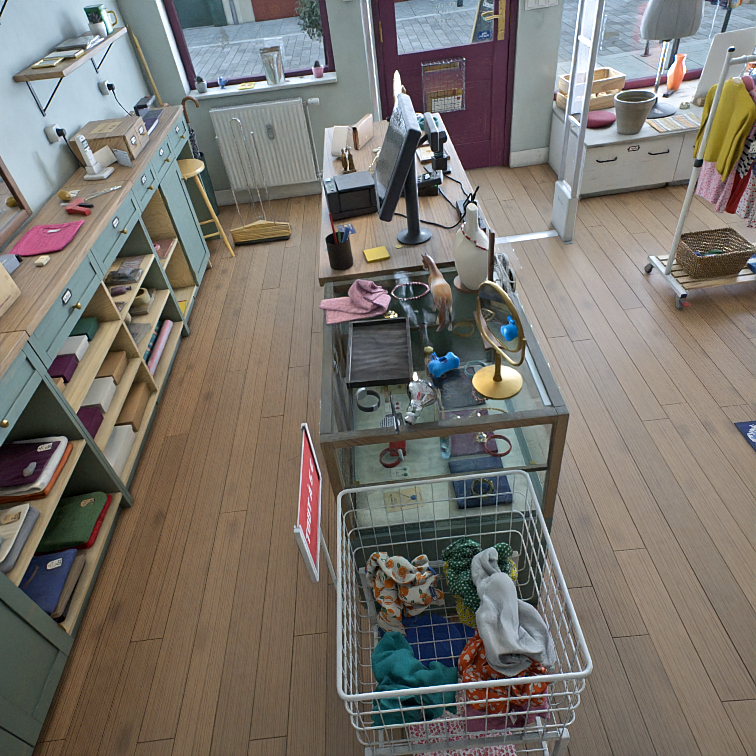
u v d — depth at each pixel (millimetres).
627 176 3878
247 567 2096
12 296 1911
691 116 3822
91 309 2430
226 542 2187
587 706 1644
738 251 2961
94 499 2185
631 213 3780
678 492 2138
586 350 2798
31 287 1982
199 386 2917
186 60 4098
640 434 2365
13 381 1728
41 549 2082
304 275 3651
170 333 3121
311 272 3671
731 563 1915
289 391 2811
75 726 1761
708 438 2313
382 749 1241
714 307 2941
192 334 3282
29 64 2656
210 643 1900
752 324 2809
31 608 1685
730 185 2609
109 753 1694
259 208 4514
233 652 1869
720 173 2572
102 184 2670
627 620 1810
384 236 1992
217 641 1902
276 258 3863
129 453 2457
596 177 3867
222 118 4107
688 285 2919
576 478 2233
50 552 2090
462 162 4566
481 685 992
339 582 1164
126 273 2704
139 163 2840
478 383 1355
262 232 4024
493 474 1327
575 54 3121
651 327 2876
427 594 1371
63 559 1966
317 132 4309
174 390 2915
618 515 2092
